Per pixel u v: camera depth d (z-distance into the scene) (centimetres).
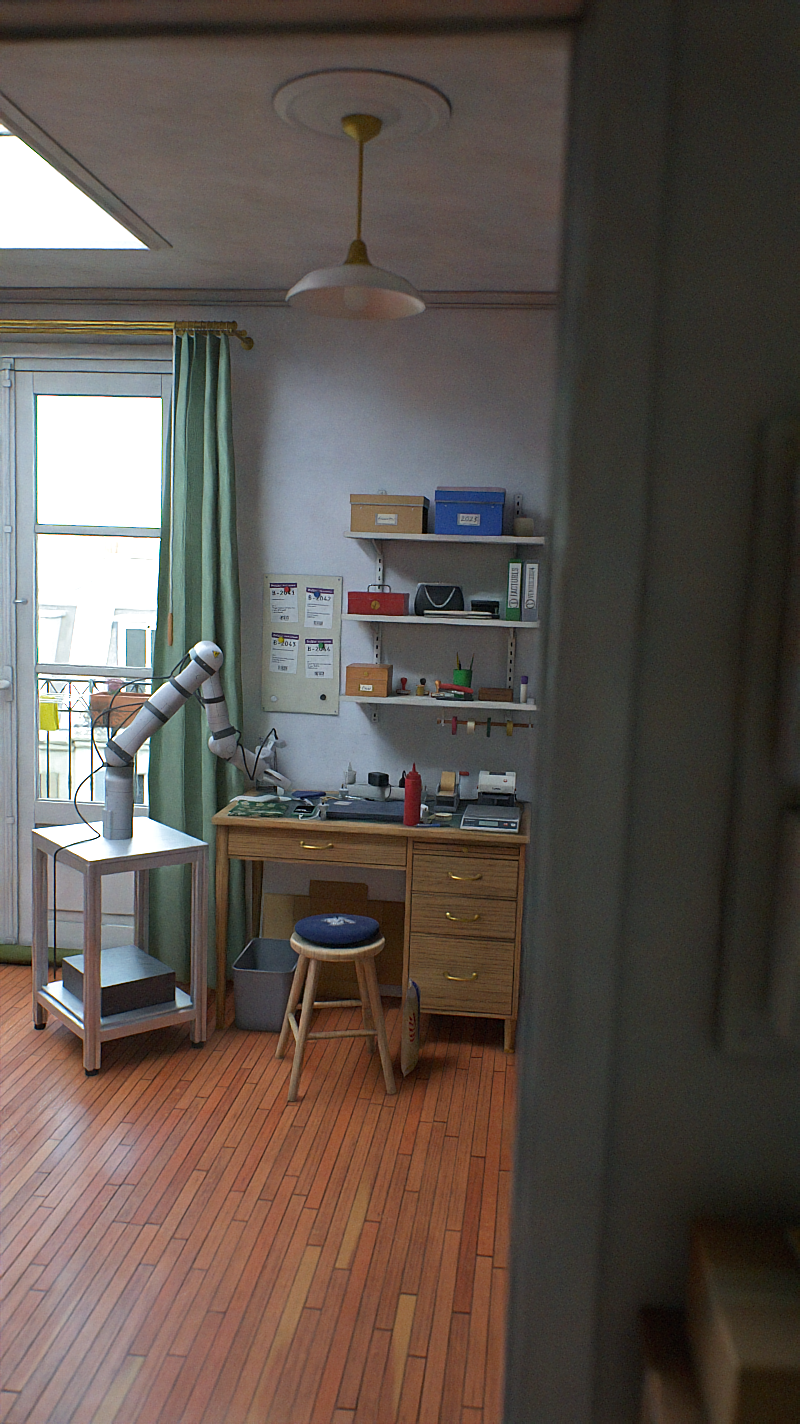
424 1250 267.3
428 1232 275.2
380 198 304.4
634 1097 103.4
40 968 381.5
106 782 367.6
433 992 379.2
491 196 299.6
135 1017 360.3
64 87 240.1
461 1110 337.7
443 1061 371.1
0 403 430.8
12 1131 315.8
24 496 433.9
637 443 95.2
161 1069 358.3
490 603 405.5
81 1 97.7
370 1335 237.0
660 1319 103.3
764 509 94.5
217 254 365.2
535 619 392.9
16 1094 337.7
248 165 283.0
